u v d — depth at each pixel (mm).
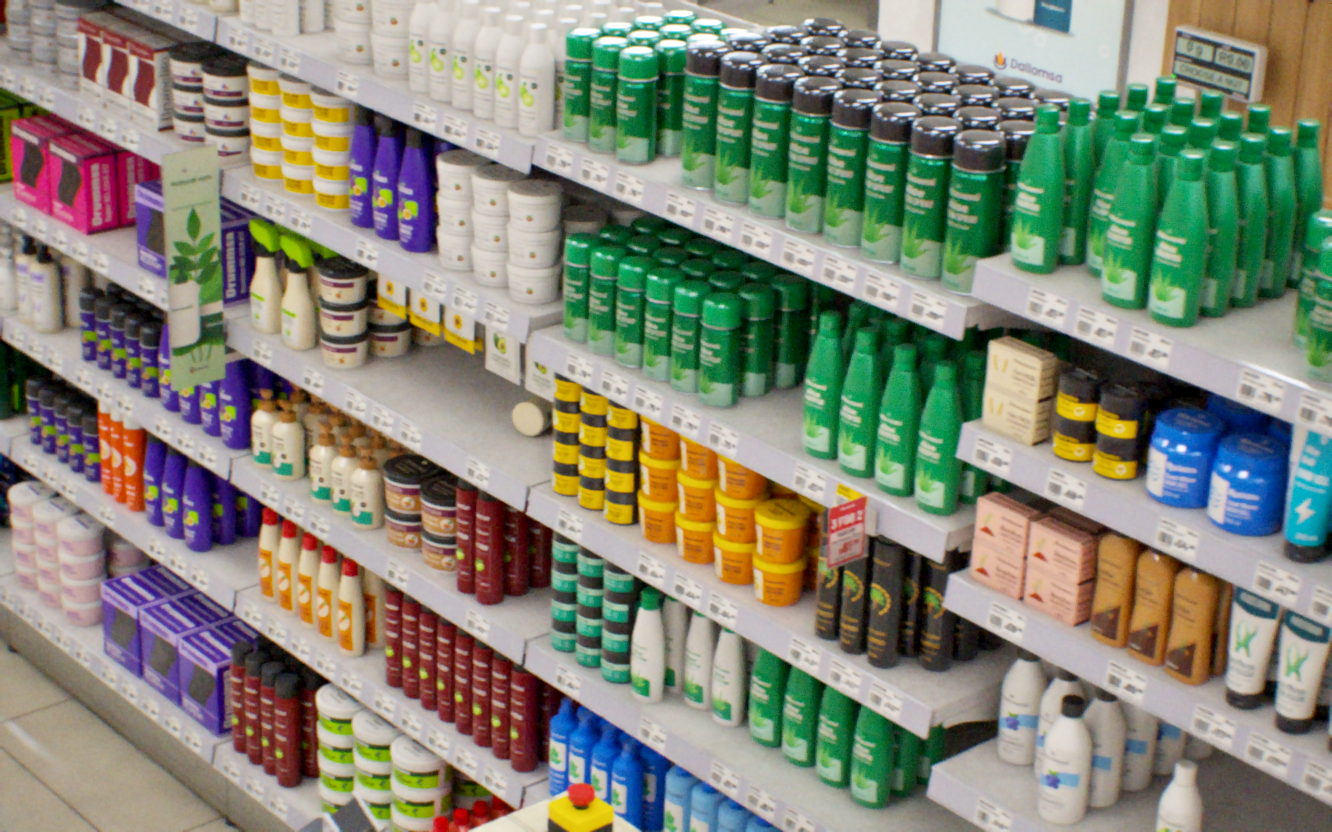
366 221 4416
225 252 4814
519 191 4067
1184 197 3061
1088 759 3443
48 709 5585
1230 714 3162
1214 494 3127
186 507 5136
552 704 4434
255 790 5011
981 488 3537
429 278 4254
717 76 3664
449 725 4584
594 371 3971
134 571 5564
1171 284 3097
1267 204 3151
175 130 4828
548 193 4063
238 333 4773
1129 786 3553
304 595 4864
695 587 3907
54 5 5114
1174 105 3262
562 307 4117
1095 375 3273
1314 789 3079
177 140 4832
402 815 4665
